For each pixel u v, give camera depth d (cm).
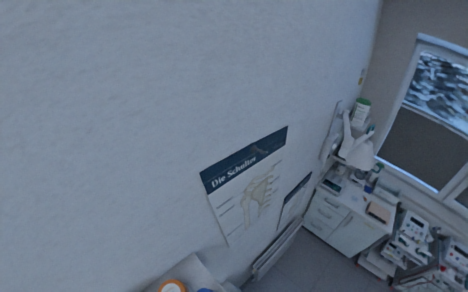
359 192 129.4
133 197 20.0
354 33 46.5
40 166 8.2
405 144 115.2
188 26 13.6
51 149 8.9
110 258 20.0
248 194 46.7
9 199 5.5
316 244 180.1
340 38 40.6
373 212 106.8
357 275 145.7
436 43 53.1
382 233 105.7
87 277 16.7
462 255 68.9
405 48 65.3
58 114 8.3
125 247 22.0
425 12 41.2
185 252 37.8
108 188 16.3
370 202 115.0
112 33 8.6
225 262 65.5
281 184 66.0
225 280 81.6
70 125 9.8
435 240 97.4
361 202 120.7
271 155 45.1
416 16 46.9
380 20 65.0
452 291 63.3
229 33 17.8
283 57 28.2
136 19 9.3
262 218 70.5
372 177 133.1
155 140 19.1
